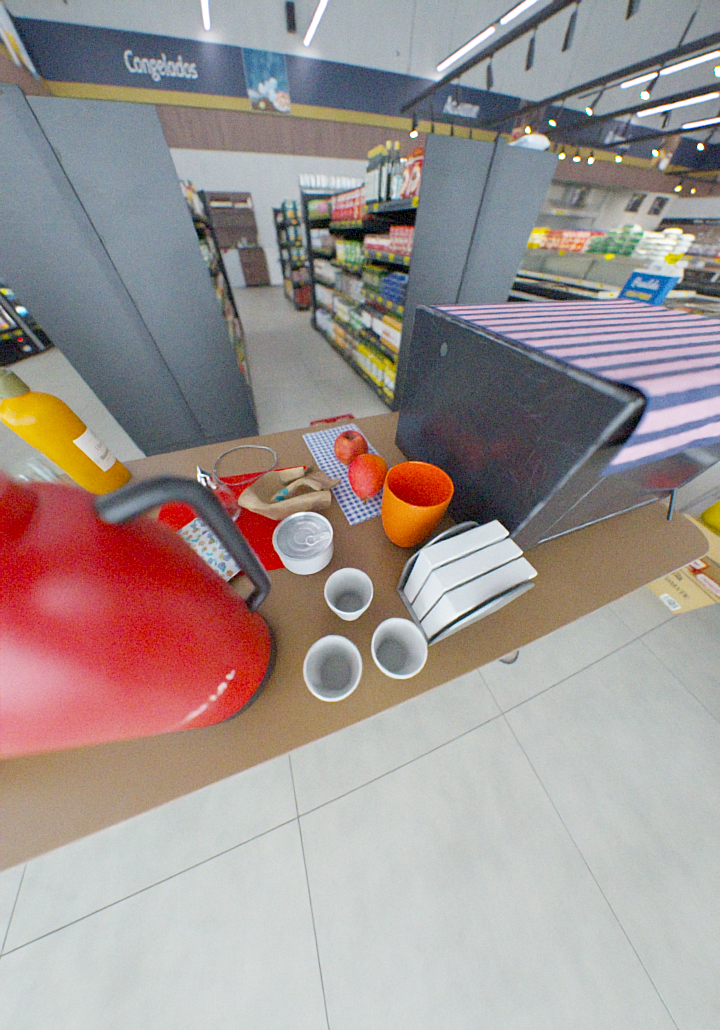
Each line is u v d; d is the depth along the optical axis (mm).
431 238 1475
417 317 347
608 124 7566
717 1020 548
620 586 346
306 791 812
